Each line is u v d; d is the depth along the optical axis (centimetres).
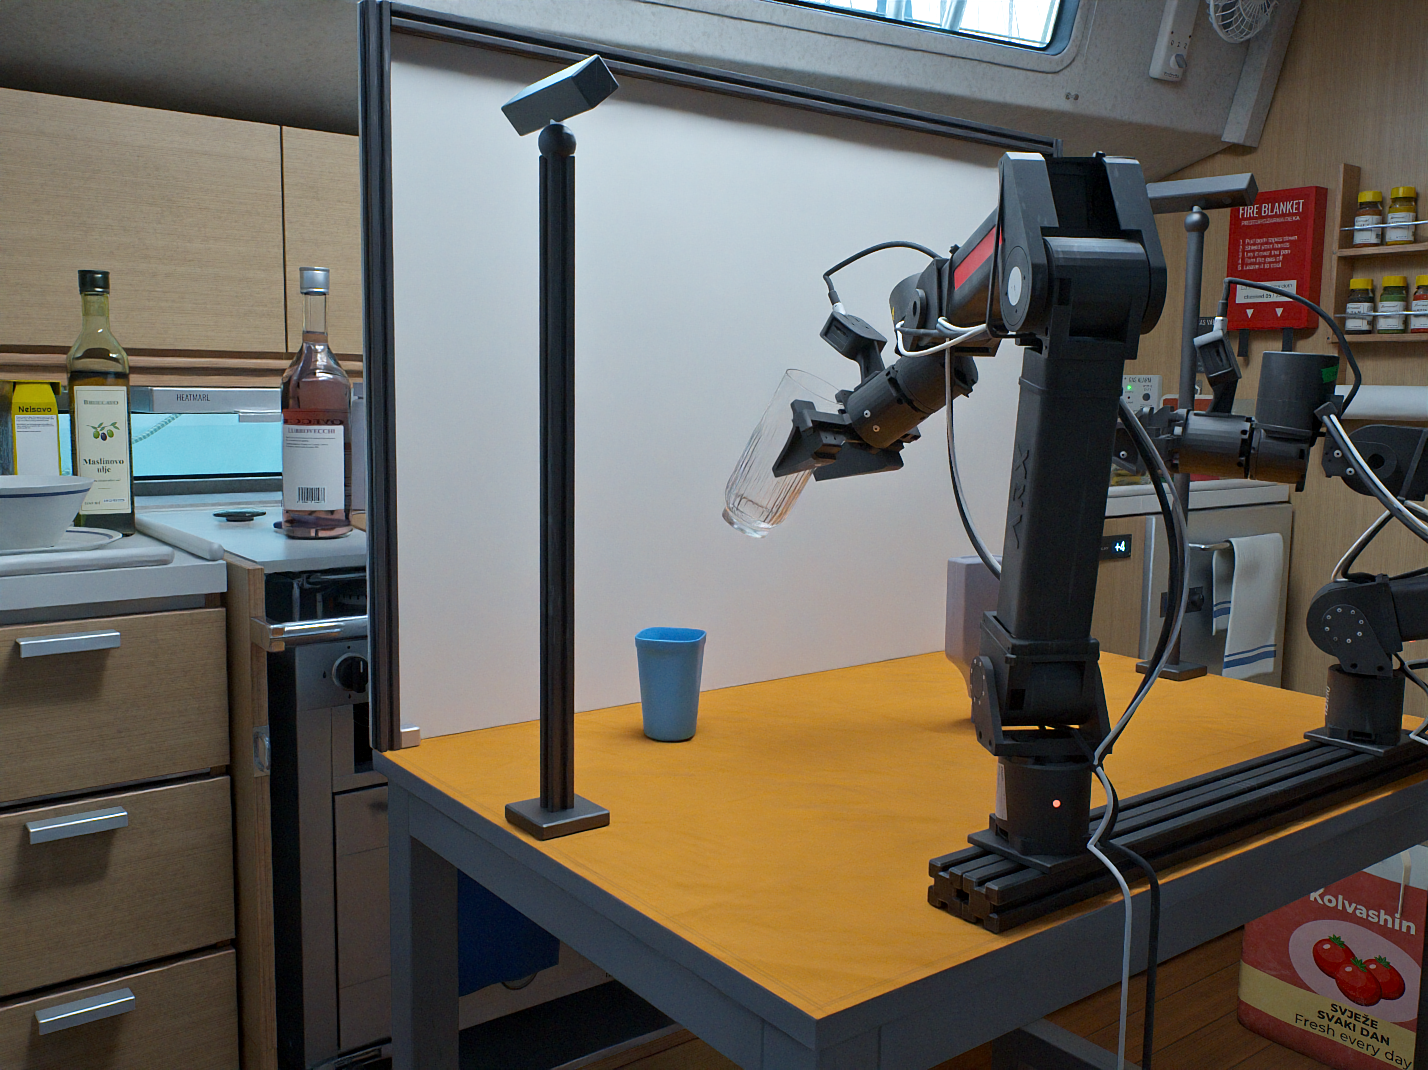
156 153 160.9
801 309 141.7
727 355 136.0
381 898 135.4
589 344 125.4
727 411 136.7
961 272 93.8
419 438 115.4
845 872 87.7
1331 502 240.0
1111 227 80.7
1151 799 95.5
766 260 137.9
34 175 152.9
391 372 111.0
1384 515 105.3
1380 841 108.8
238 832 126.2
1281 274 240.3
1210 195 141.9
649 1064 155.0
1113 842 80.5
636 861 89.2
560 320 92.1
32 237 153.4
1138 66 227.4
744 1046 74.4
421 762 111.5
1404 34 224.7
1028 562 80.4
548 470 92.8
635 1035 155.8
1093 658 81.9
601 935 86.8
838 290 144.8
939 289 101.7
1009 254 78.4
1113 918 83.4
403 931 114.7
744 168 134.9
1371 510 234.2
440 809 104.3
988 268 87.4
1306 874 101.3
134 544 133.7
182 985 124.0
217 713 123.5
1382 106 228.4
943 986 73.5
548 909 92.6
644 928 80.5
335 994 133.7
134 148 159.3
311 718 129.0
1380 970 195.9
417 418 115.1
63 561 113.5
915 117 147.3
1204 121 242.0
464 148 115.2
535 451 122.9
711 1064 161.3
